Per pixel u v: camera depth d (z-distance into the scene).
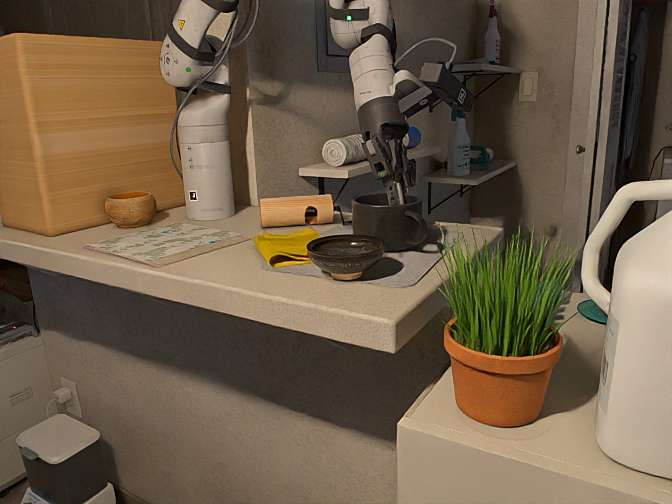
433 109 1.852
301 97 1.182
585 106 2.001
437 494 0.522
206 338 1.124
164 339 1.203
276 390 1.053
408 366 0.874
